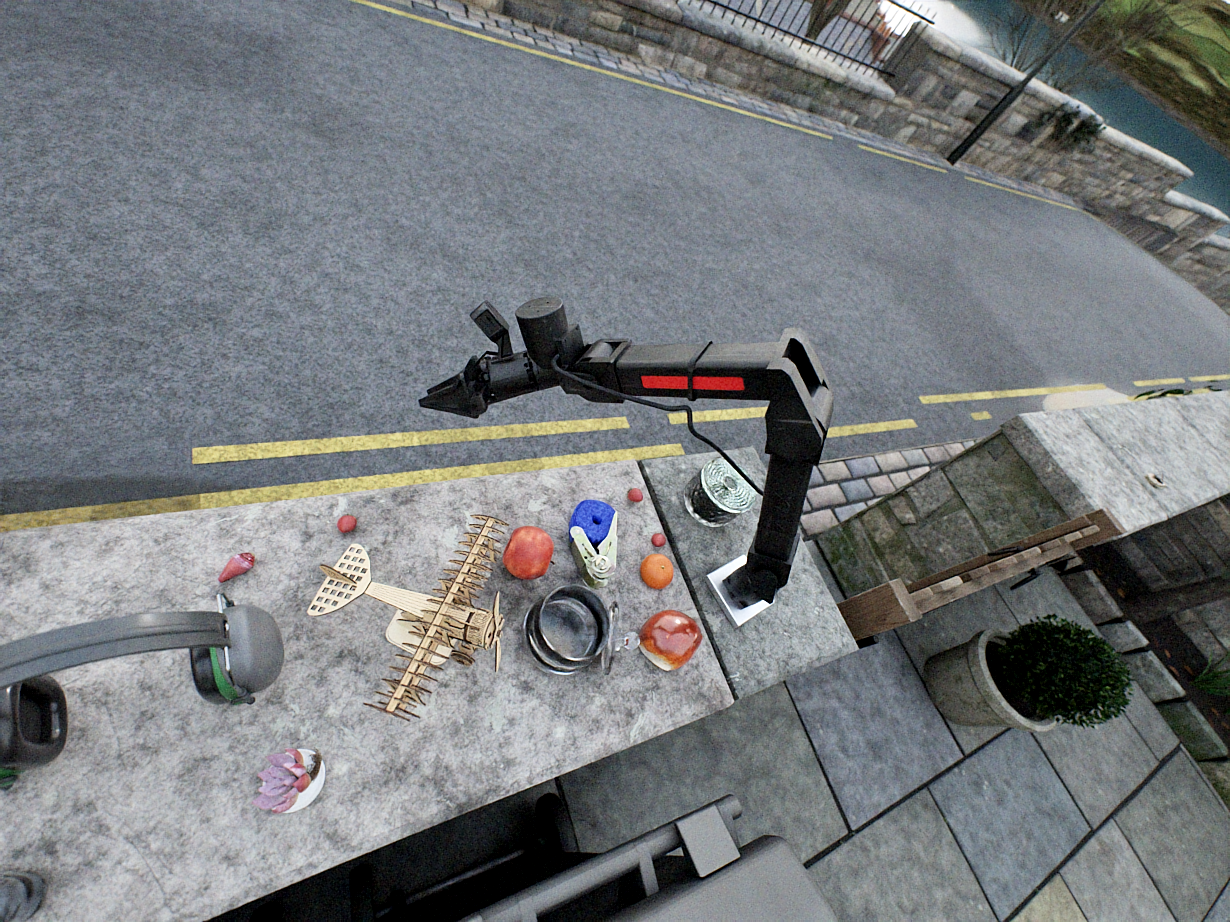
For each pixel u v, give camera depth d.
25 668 0.352
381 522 0.705
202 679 0.465
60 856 0.448
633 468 0.919
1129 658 2.659
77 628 0.373
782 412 0.545
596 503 0.817
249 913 1.113
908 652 2.188
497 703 0.641
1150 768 2.346
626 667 0.725
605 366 0.631
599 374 0.644
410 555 0.695
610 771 1.523
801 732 1.813
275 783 0.502
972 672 1.920
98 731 0.497
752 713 1.784
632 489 0.869
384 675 0.611
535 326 0.643
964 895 1.722
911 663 2.158
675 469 0.952
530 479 0.828
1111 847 2.039
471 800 0.581
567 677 0.689
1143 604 2.732
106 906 0.443
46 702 0.478
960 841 1.814
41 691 0.466
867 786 1.797
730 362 0.560
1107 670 1.665
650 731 0.694
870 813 1.749
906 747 1.937
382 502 0.720
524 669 0.674
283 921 1.125
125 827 0.472
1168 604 2.650
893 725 1.967
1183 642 2.808
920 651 2.211
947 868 1.748
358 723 0.577
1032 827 1.954
